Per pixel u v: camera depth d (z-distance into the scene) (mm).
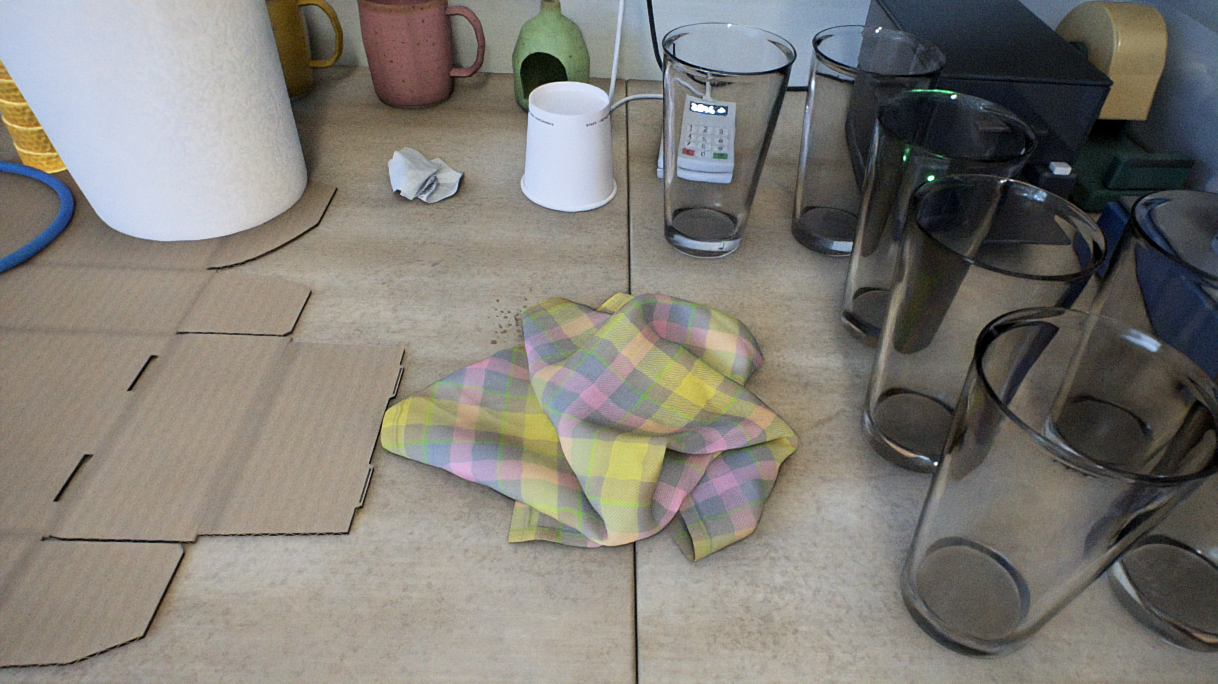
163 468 408
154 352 473
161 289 519
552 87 622
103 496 393
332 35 800
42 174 603
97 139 501
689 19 791
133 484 400
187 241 561
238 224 568
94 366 462
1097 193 647
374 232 587
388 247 573
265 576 368
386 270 552
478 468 406
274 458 417
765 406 444
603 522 394
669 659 348
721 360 478
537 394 445
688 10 786
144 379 456
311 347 484
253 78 529
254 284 528
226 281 529
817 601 373
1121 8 662
